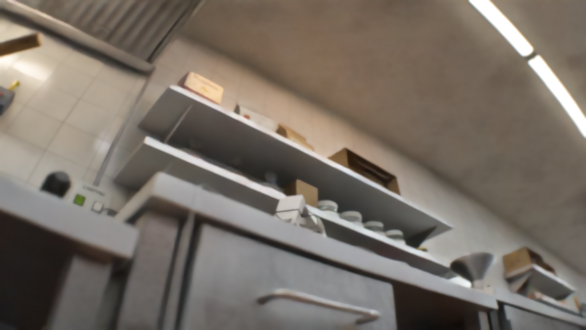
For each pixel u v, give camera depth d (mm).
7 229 334
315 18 1891
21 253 378
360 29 1931
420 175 2657
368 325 505
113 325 347
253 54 2087
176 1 1530
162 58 1732
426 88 2226
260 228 491
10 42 524
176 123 1348
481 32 1873
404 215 1826
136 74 1564
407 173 2542
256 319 411
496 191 3024
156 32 1542
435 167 2803
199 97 1312
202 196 466
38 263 396
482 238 2741
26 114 1130
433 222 1876
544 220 3400
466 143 2586
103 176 1196
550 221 3417
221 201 479
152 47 1553
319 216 1321
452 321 808
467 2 1733
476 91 2213
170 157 1100
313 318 458
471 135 2521
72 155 1165
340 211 1807
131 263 392
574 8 1640
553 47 1880
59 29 1374
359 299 526
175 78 1702
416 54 2036
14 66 1191
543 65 1946
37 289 477
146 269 391
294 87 2269
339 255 548
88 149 1217
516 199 3113
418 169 2696
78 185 1069
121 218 490
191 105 1315
